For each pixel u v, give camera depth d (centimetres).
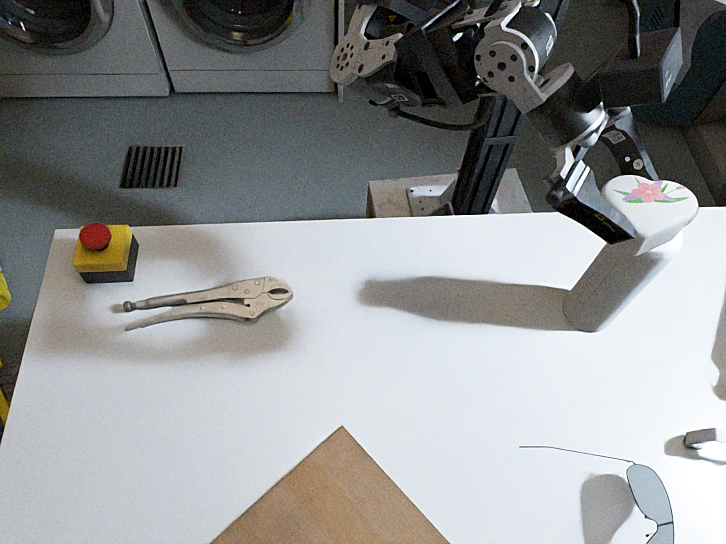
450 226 89.7
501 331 80.4
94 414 71.1
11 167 185.1
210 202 182.0
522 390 75.9
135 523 64.8
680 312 83.7
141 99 204.9
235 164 191.0
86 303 79.2
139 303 78.0
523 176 195.2
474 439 72.1
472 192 105.2
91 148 191.3
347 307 81.1
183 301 78.7
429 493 68.3
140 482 67.2
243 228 87.4
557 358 78.6
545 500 68.6
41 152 189.2
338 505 66.7
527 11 46.8
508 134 92.9
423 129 204.5
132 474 67.6
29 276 164.2
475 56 48.0
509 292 83.9
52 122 196.6
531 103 47.7
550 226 90.8
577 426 73.7
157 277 82.0
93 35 175.5
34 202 178.2
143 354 75.7
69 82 196.0
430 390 75.2
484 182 103.1
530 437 72.6
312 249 86.0
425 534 65.5
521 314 82.0
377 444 71.1
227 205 181.7
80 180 183.8
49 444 68.9
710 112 198.7
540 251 88.1
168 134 196.5
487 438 72.2
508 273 85.6
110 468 67.8
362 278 83.8
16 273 164.5
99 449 68.9
